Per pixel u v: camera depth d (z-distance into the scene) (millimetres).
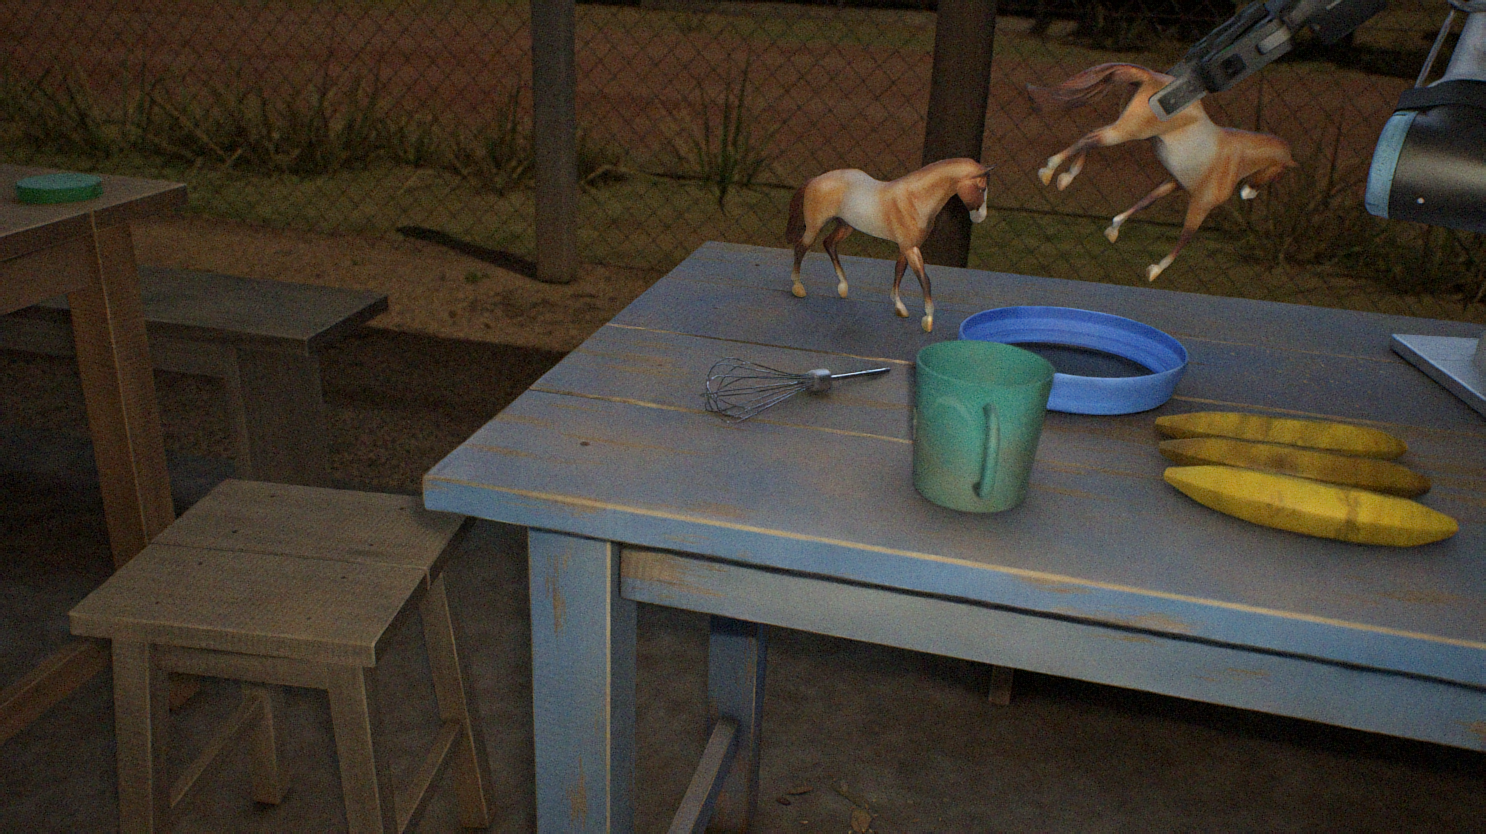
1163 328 1121
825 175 1104
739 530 719
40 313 1961
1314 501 725
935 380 722
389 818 1196
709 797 1341
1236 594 669
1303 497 728
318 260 3860
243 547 1237
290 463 2113
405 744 1650
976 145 1959
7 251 1251
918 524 730
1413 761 1713
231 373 1936
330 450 2527
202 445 2525
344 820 1508
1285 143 989
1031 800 1600
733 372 960
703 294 1154
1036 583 683
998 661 783
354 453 2522
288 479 2114
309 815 1514
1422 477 787
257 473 2019
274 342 1877
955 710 1777
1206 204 982
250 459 1994
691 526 726
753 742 1469
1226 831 1561
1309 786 1652
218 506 1316
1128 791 1625
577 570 819
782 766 1642
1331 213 4330
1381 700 727
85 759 1592
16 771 1565
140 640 1112
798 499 755
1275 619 654
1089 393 891
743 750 1467
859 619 798
